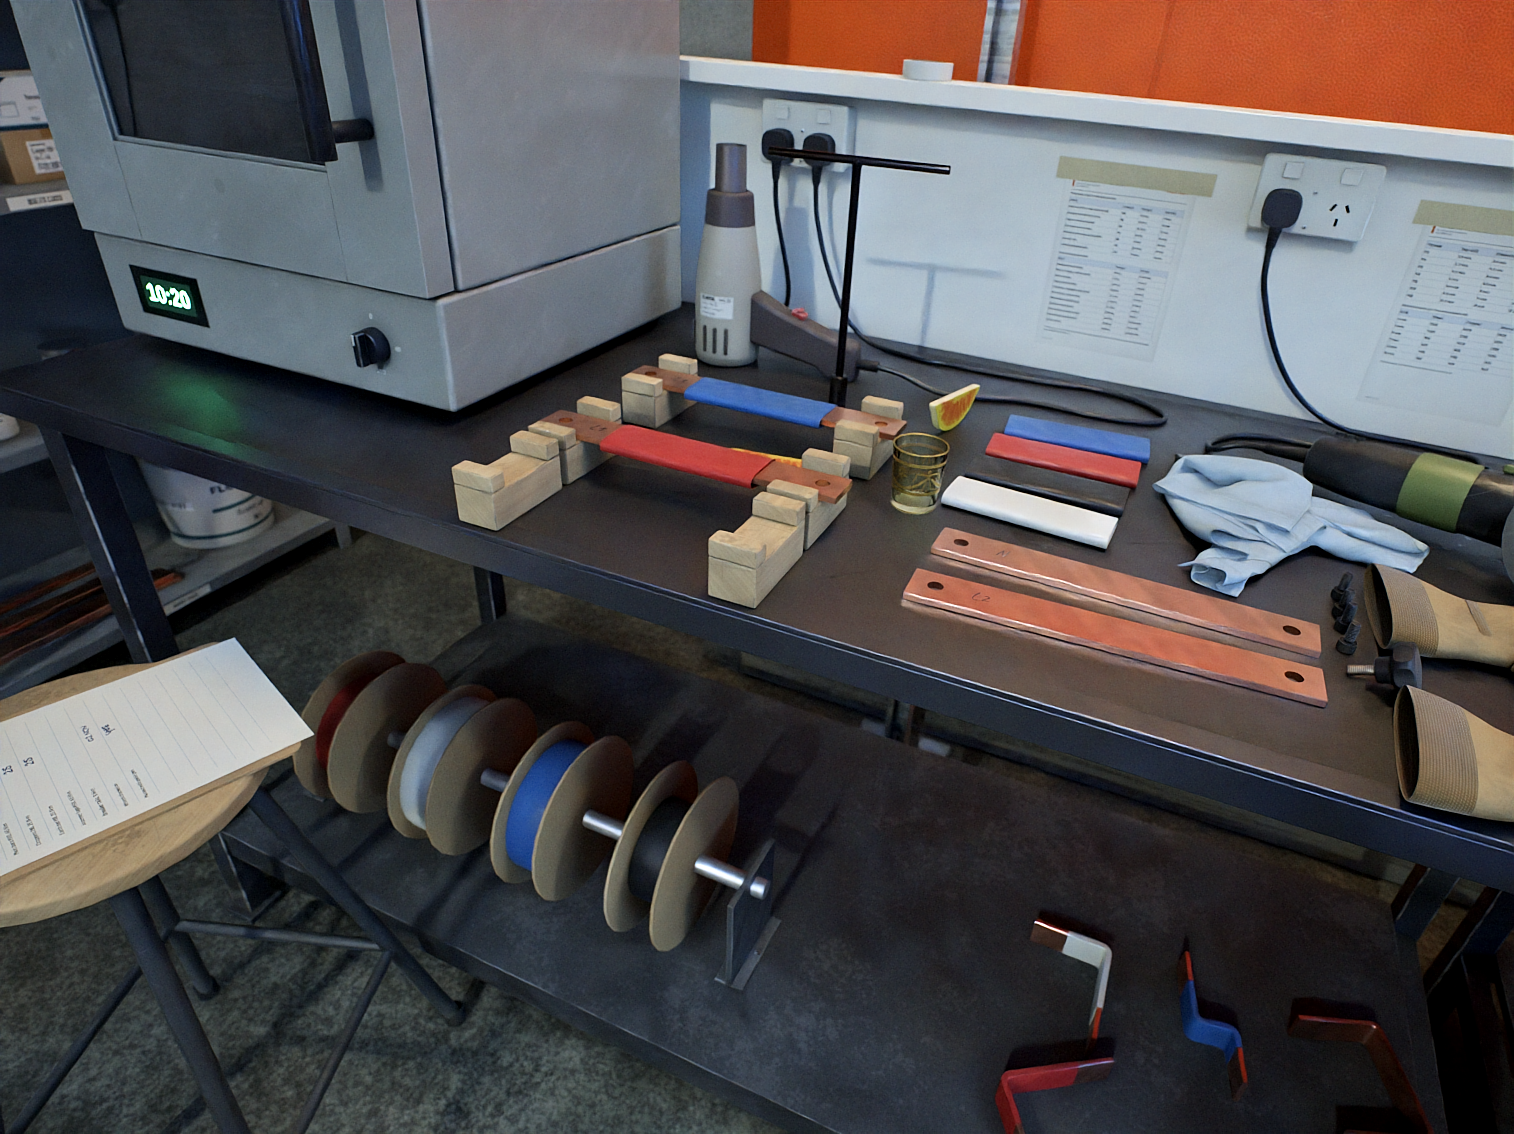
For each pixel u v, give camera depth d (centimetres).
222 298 97.2
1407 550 80.1
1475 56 106.1
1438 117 110.0
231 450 84.8
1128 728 58.5
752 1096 106.3
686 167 125.6
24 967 133.7
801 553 74.1
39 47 89.5
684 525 77.7
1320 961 125.1
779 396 93.0
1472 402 100.9
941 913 128.6
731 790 121.6
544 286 98.7
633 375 93.7
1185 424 105.1
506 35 84.2
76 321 201.6
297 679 193.2
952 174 112.1
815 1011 114.8
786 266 121.6
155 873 74.7
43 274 193.3
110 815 76.8
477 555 76.1
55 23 87.2
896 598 70.0
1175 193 103.3
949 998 117.4
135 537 110.6
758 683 201.7
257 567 216.1
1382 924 131.0
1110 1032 114.5
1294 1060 112.6
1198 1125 105.1
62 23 86.8
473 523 75.5
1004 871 135.7
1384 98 111.3
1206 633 68.4
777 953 121.6
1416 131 87.5
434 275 84.3
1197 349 110.1
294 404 94.8
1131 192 105.0
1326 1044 114.6
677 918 115.1
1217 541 78.3
